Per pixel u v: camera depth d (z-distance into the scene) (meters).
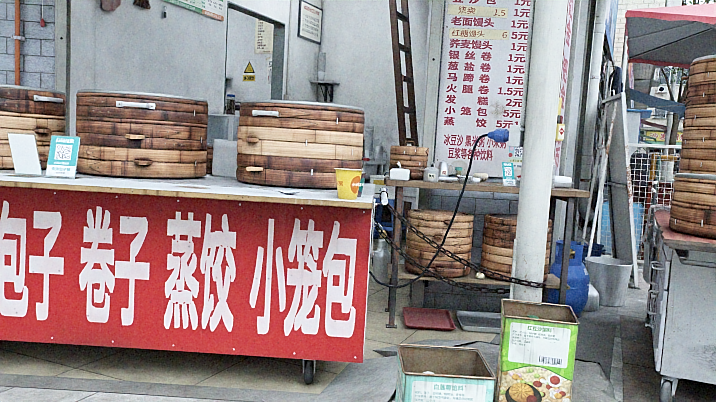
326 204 2.014
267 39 6.998
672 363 2.417
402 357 1.794
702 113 3.104
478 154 3.631
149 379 2.424
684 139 3.245
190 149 2.521
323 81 6.531
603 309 3.981
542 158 2.351
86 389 2.300
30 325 2.378
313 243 2.314
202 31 4.946
